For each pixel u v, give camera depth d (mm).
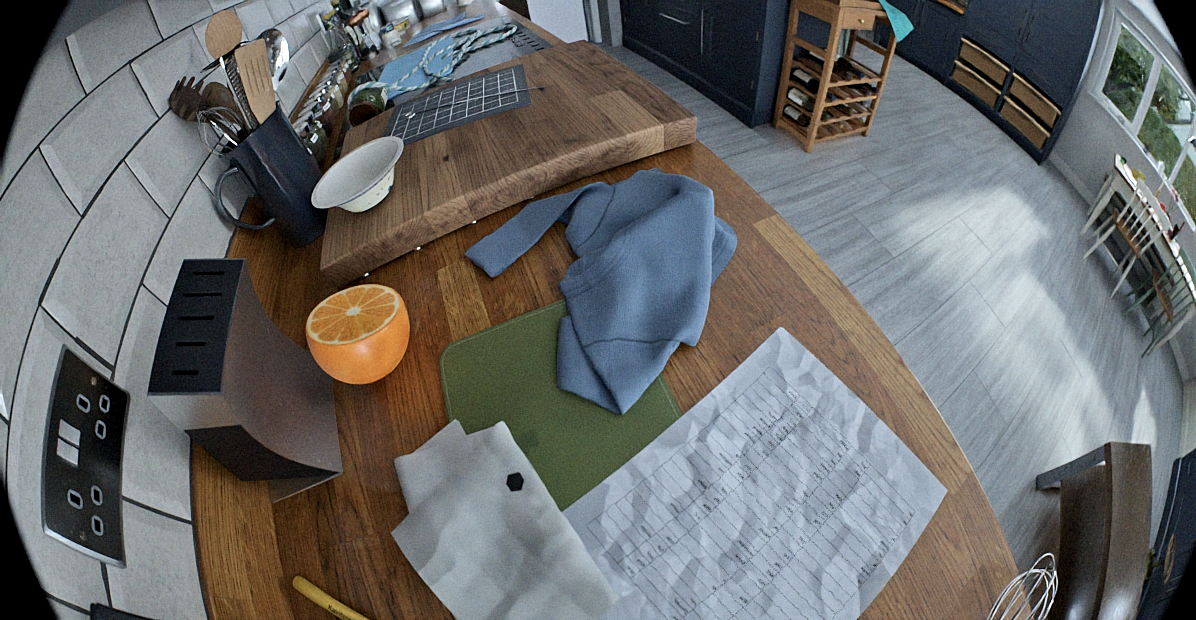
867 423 266
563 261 382
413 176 422
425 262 404
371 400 321
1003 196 1611
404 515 264
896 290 1347
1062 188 1664
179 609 92
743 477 259
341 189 391
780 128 1976
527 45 740
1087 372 936
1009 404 1005
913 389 273
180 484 163
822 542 225
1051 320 1136
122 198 142
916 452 245
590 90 484
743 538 234
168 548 116
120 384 126
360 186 411
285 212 401
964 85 2223
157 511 124
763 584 214
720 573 223
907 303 1310
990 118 2141
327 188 375
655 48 2448
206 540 159
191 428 149
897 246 1464
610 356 303
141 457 128
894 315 1291
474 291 374
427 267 399
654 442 278
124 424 117
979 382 1084
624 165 453
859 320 315
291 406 259
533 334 337
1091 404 850
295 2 593
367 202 372
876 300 1335
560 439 286
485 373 321
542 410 300
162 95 183
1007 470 878
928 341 1212
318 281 415
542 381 313
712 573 223
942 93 2360
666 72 2450
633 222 358
